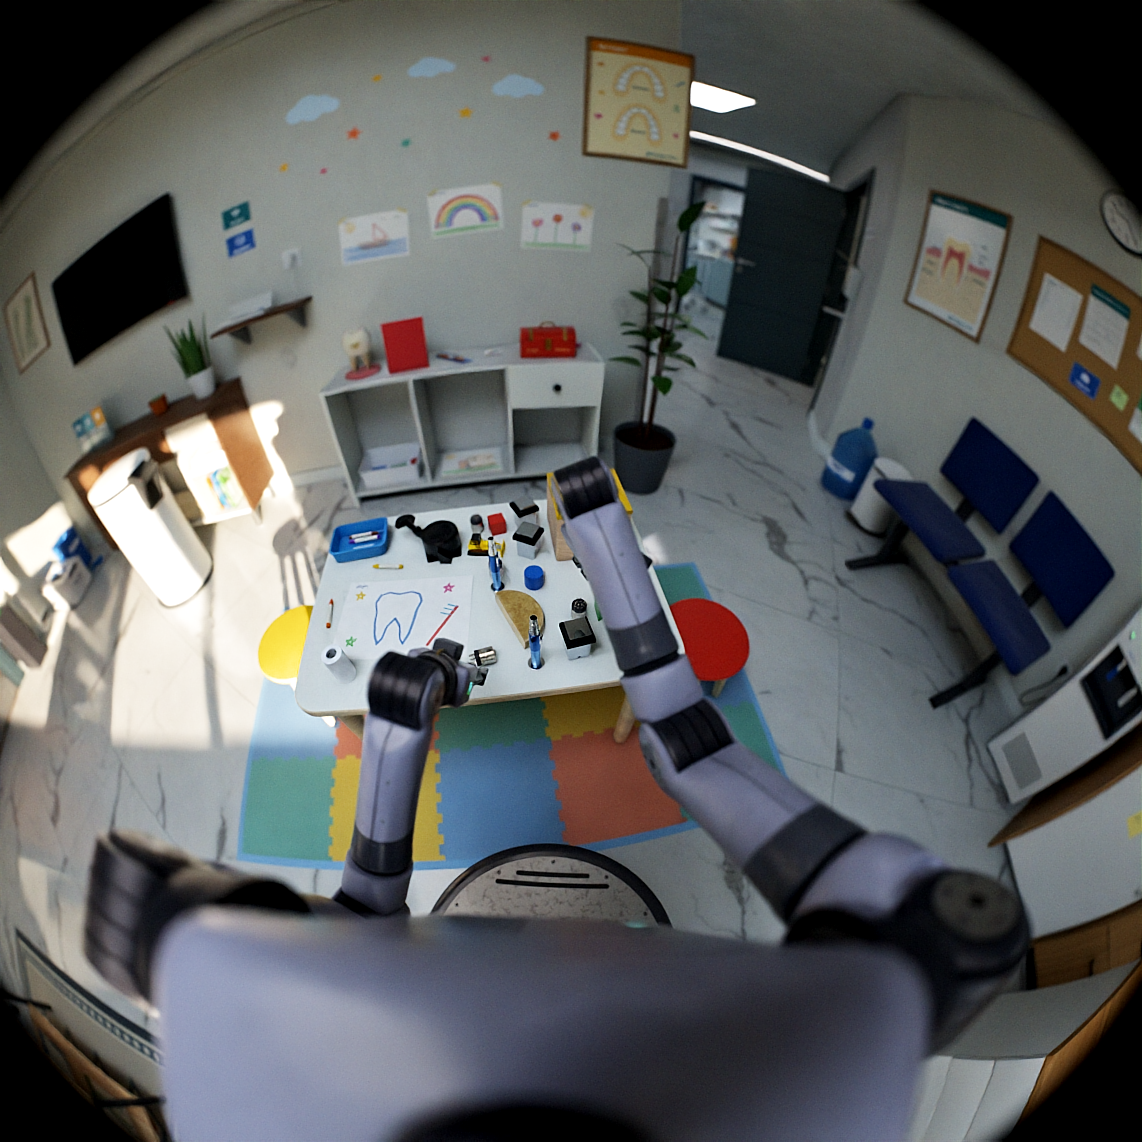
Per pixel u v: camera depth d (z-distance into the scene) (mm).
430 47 539
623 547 434
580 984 83
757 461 2267
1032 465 965
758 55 743
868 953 82
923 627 1490
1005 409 1033
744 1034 64
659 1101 52
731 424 2571
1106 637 655
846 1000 65
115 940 68
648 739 408
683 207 3801
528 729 1207
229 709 1166
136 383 1218
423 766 392
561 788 1094
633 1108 51
